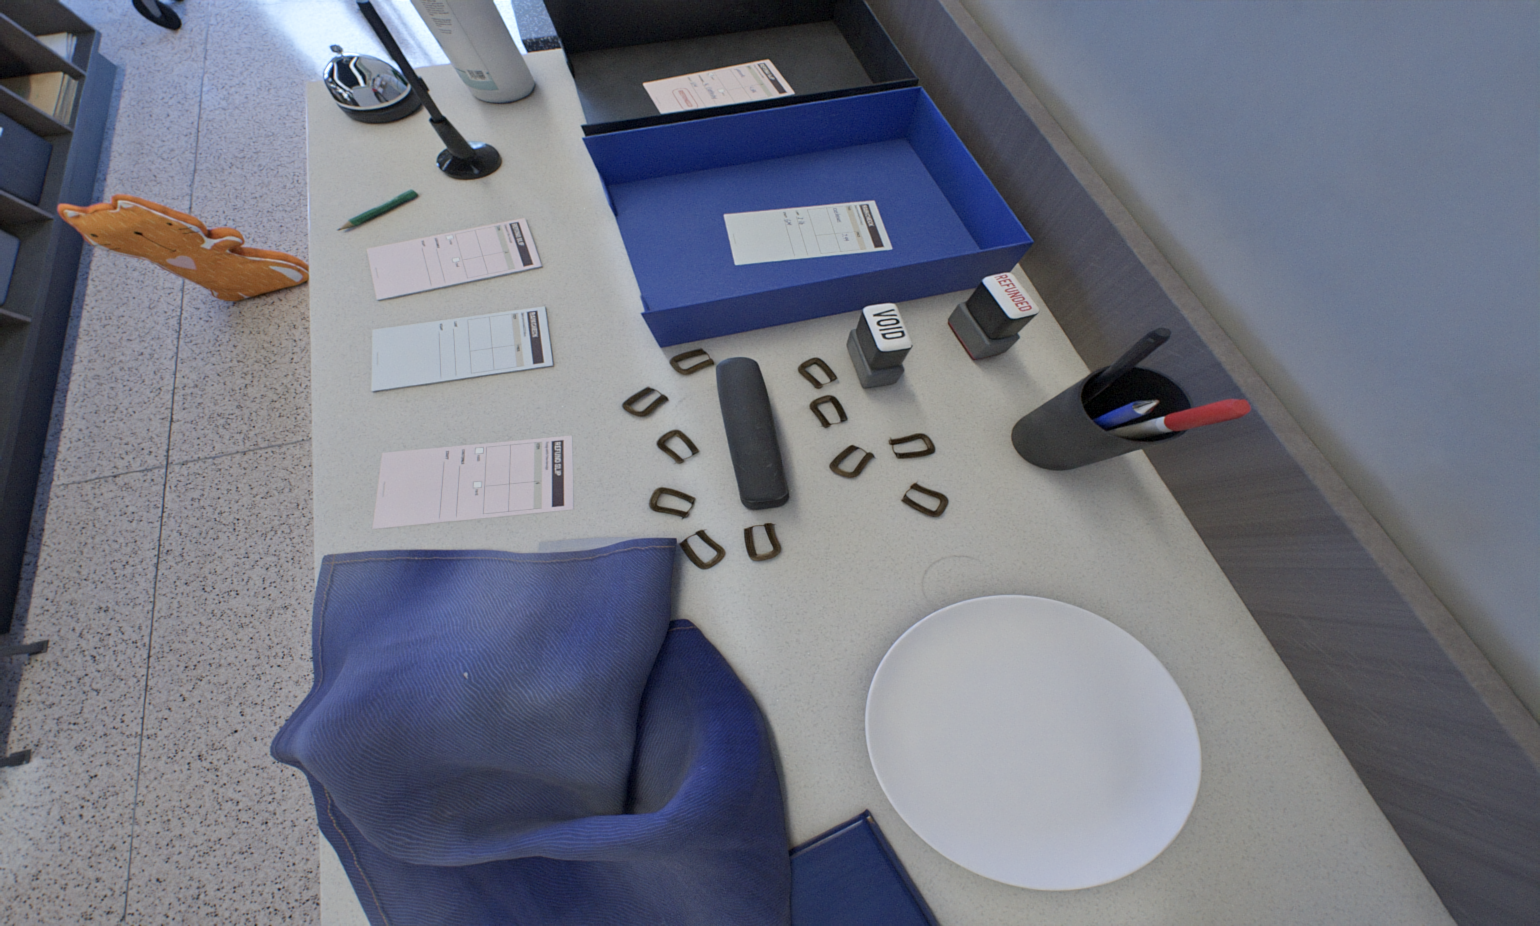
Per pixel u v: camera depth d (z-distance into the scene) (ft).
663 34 1.806
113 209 3.837
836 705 1.053
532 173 1.605
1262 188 0.944
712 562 1.141
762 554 1.150
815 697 1.058
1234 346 1.007
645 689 1.050
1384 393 0.873
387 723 0.811
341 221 1.527
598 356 1.359
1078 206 1.200
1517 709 0.770
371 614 1.066
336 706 0.846
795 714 1.046
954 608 1.072
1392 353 0.845
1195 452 1.119
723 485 1.228
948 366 1.354
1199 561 1.167
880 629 1.108
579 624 1.000
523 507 1.203
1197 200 1.064
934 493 1.203
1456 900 0.912
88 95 5.563
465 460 1.246
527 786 0.914
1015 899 0.936
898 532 1.188
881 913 0.899
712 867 0.825
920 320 1.408
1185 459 1.151
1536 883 0.790
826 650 1.092
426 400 1.307
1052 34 1.265
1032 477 1.240
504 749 0.844
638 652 0.970
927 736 1.011
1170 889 0.943
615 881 0.935
